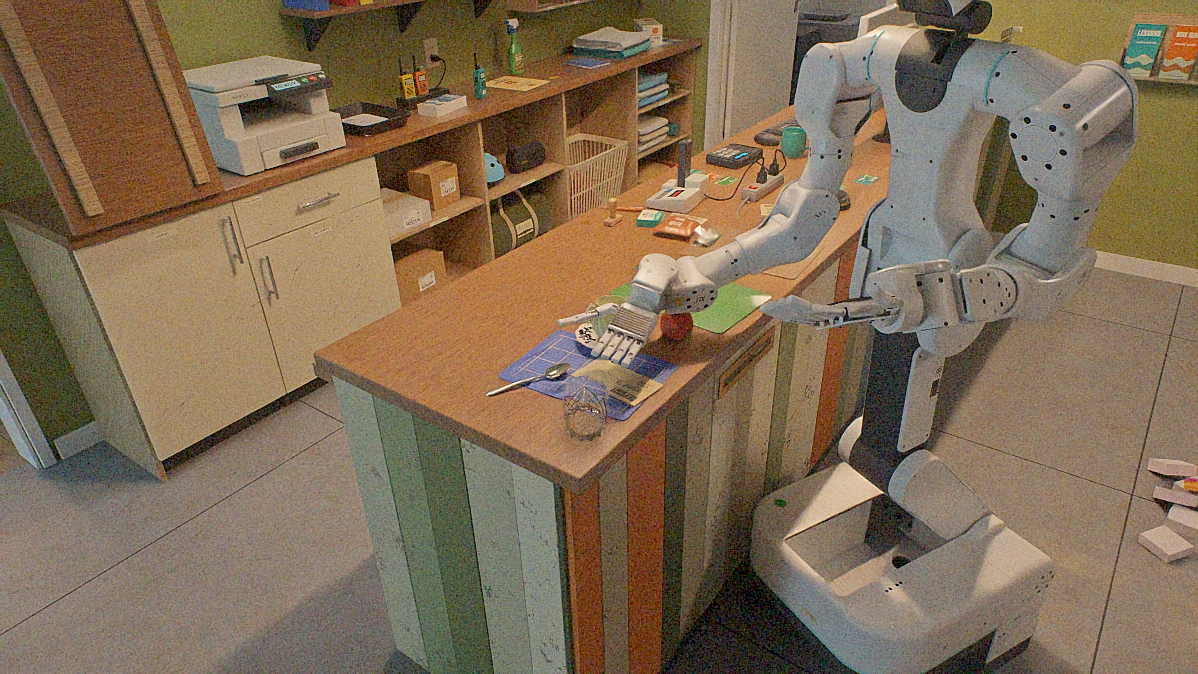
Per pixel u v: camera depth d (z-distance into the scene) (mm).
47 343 2718
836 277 2224
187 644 2152
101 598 2301
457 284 1932
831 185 1556
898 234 1499
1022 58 1166
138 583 2344
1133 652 2058
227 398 2821
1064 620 2145
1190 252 3725
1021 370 3192
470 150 3555
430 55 3667
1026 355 3287
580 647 1556
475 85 3526
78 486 2731
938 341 1465
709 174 2585
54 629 2213
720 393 1757
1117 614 2160
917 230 1422
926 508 1765
